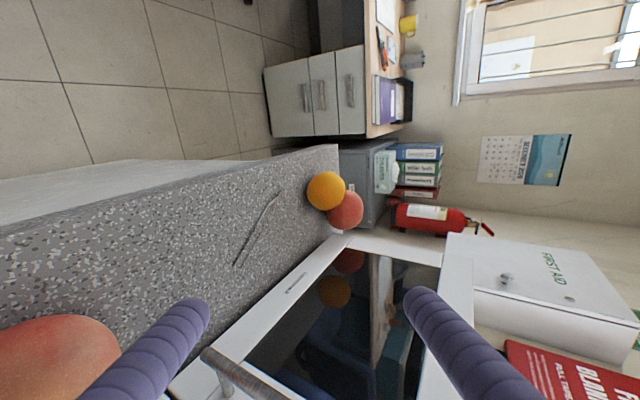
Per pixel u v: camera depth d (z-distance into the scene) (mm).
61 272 165
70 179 529
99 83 828
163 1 968
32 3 679
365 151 1265
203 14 1115
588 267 758
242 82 1348
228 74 1265
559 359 598
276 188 351
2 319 144
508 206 1535
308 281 352
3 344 118
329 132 1299
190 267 248
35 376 113
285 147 1724
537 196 1440
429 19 1425
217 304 282
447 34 1405
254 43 1391
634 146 1167
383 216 1657
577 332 628
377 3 1033
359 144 1524
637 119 1133
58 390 115
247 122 1409
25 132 697
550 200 1413
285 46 1618
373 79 1085
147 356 68
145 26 925
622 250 1066
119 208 191
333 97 1221
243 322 288
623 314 581
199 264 257
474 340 70
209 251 266
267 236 345
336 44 1751
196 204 247
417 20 1377
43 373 115
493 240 963
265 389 171
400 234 1390
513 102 1354
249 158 1451
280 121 1441
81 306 176
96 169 667
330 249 433
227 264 289
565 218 1404
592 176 1284
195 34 1094
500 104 1387
